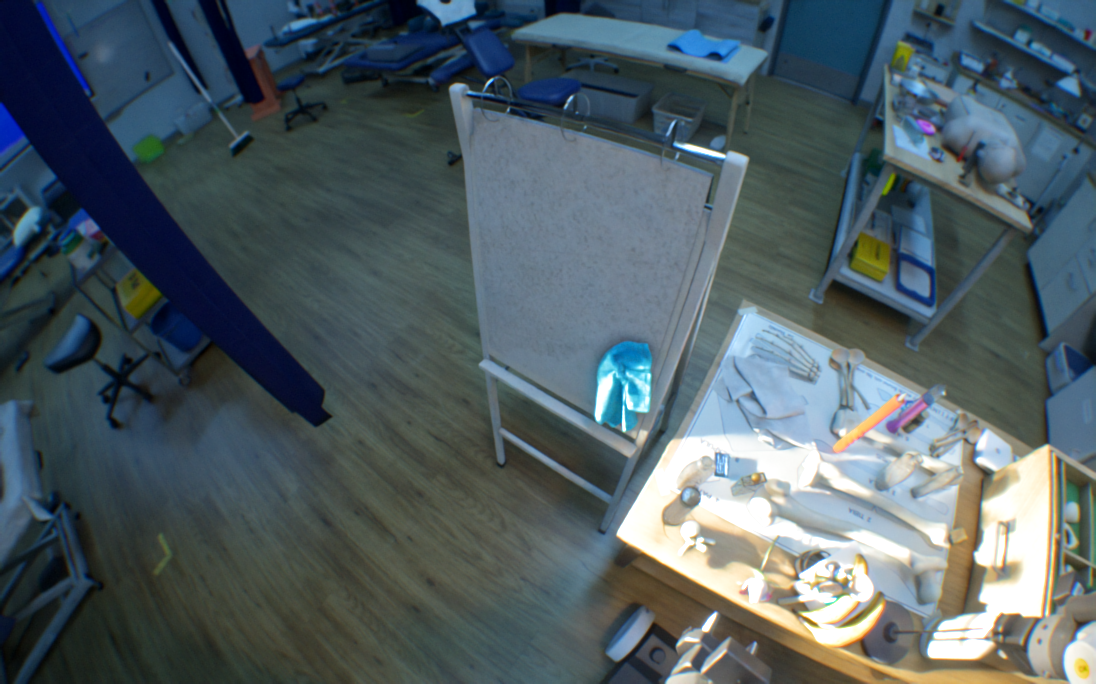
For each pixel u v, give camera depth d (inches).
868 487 26.25
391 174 113.13
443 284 85.37
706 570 25.71
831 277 74.22
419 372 72.74
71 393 69.89
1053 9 67.27
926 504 26.44
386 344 76.66
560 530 56.26
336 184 112.62
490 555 54.24
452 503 58.81
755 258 87.23
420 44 139.10
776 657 43.62
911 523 24.97
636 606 49.53
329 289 86.22
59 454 59.37
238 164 130.64
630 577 51.94
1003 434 28.95
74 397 69.18
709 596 42.75
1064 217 68.14
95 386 71.32
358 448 64.08
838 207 98.68
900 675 19.28
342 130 136.04
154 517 54.09
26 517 29.58
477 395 69.73
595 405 37.33
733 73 88.88
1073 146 79.05
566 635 47.58
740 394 32.71
